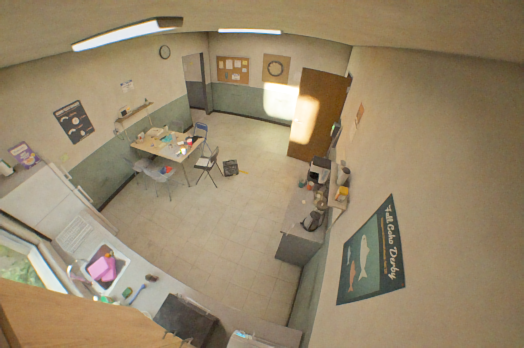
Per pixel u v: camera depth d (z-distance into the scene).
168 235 2.526
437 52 0.464
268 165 3.893
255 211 3.024
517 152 0.186
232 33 3.670
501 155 0.221
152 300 1.167
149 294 1.197
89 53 1.582
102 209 2.641
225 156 4.007
